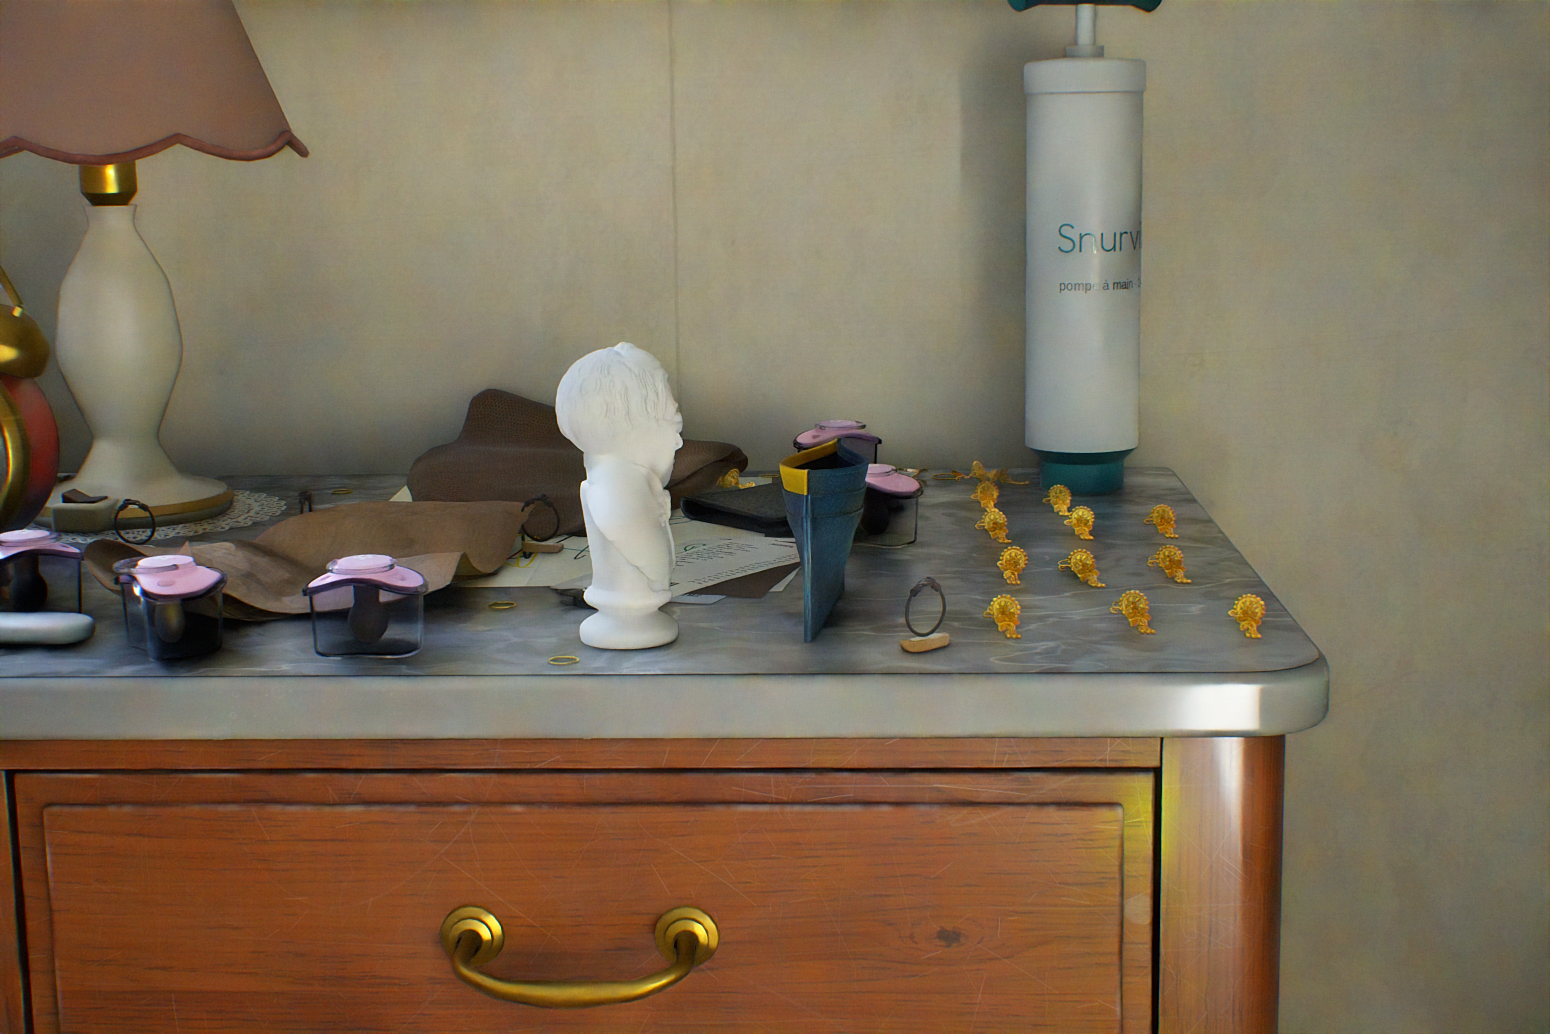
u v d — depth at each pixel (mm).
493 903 893
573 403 881
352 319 1351
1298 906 1385
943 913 884
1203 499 1343
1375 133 1300
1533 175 1299
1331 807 1372
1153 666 856
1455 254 1310
